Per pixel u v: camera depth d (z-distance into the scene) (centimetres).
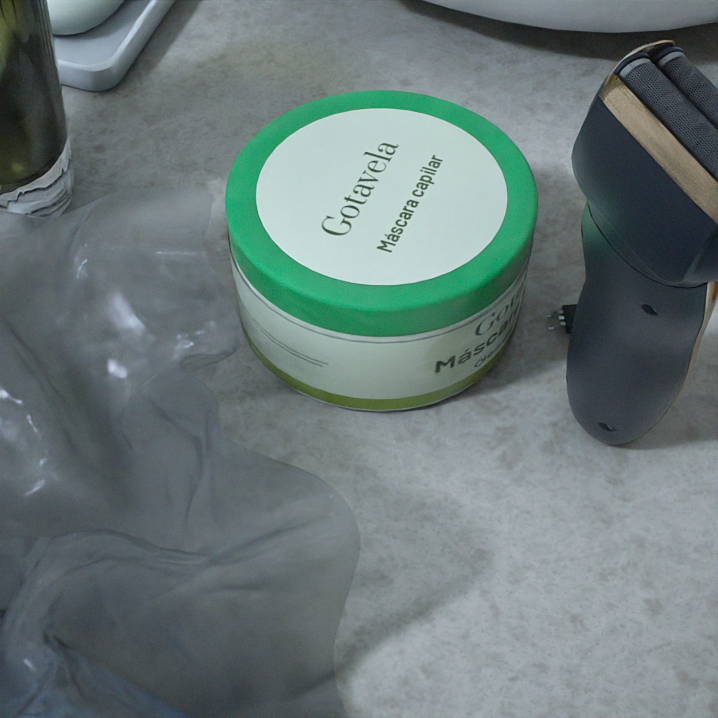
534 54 53.5
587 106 52.0
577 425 44.4
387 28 54.2
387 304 38.8
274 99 52.1
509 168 41.5
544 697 39.5
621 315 36.1
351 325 39.6
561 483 43.3
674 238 31.4
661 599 41.2
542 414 44.6
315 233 40.2
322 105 42.9
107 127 51.3
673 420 44.5
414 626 40.7
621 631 40.6
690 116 30.7
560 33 54.1
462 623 40.7
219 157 50.5
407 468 43.5
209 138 51.0
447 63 53.2
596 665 40.0
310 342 41.2
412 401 43.9
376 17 54.5
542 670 39.9
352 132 42.3
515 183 41.2
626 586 41.4
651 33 54.1
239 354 45.8
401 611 40.9
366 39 53.9
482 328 41.6
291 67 53.0
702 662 40.1
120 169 50.2
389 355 41.0
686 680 39.8
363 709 39.3
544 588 41.3
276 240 40.0
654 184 31.4
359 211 40.6
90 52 53.0
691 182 30.4
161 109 51.8
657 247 32.0
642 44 53.8
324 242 40.0
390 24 54.3
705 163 30.3
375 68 53.0
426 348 40.9
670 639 40.5
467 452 43.9
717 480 43.4
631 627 40.7
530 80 52.7
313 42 53.8
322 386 43.4
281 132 42.3
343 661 40.1
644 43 53.8
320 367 42.3
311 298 39.0
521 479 43.3
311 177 41.4
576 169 33.9
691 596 41.2
